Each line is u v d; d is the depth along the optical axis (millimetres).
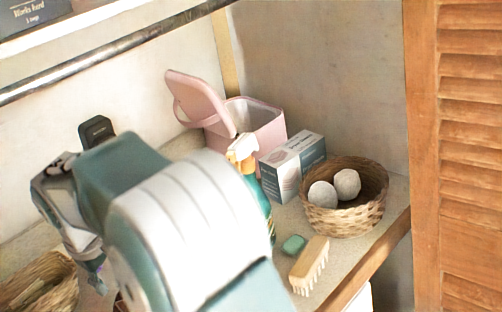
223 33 1436
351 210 925
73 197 409
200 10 1028
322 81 1200
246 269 298
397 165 1118
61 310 934
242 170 920
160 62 1359
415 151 768
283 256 965
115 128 1294
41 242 1152
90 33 1201
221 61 1498
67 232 624
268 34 1287
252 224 303
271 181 1119
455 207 769
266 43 1307
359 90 1121
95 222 386
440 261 820
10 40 719
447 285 839
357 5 1037
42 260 1017
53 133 1177
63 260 999
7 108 1093
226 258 291
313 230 1014
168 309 273
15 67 1091
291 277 851
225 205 297
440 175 758
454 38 667
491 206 719
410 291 1242
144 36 943
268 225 966
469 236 762
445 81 703
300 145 1149
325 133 1263
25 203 1158
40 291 956
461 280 826
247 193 307
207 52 1471
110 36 1240
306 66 1223
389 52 1020
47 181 522
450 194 759
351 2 1046
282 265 943
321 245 901
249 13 1313
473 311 822
